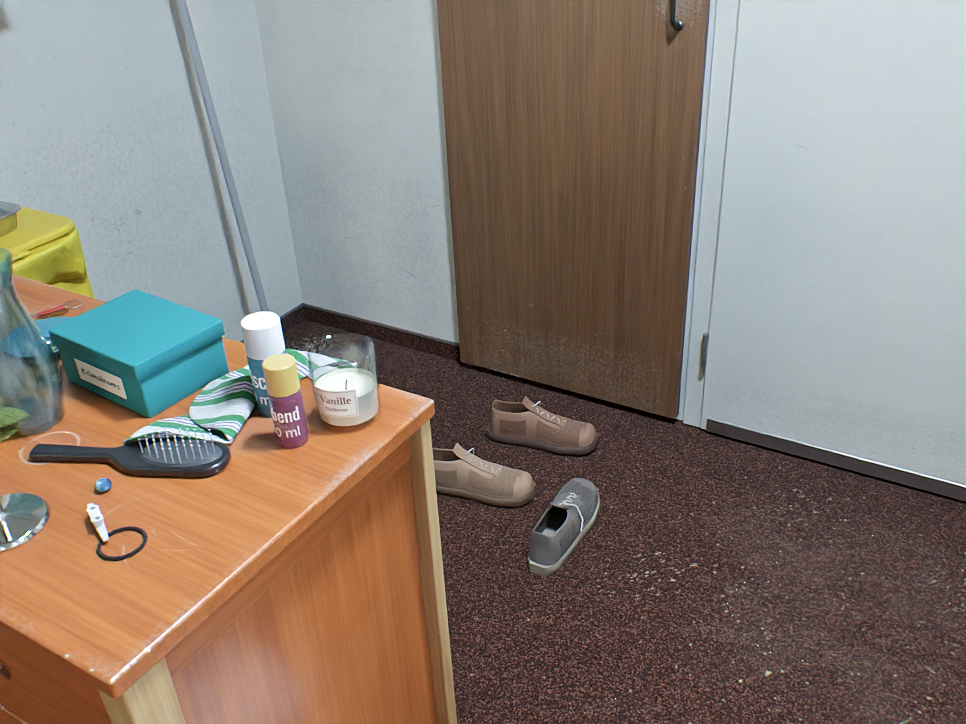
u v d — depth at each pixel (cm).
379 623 111.4
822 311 201.6
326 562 98.5
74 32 205.8
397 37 229.8
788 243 198.5
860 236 189.8
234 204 243.8
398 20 227.4
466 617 182.6
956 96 168.9
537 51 207.2
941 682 163.8
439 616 120.2
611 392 241.0
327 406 98.1
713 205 205.1
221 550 84.2
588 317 233.8
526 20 205.2
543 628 179.1
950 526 198.7
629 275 221.7
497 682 168.4
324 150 260.0
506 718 161.6
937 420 199.3
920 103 172.6
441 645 122.9
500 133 222.3
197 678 84.7
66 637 75.8
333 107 251.1
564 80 207.0
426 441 106.5
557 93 209.4
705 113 197.7
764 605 181.6
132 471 94.2
